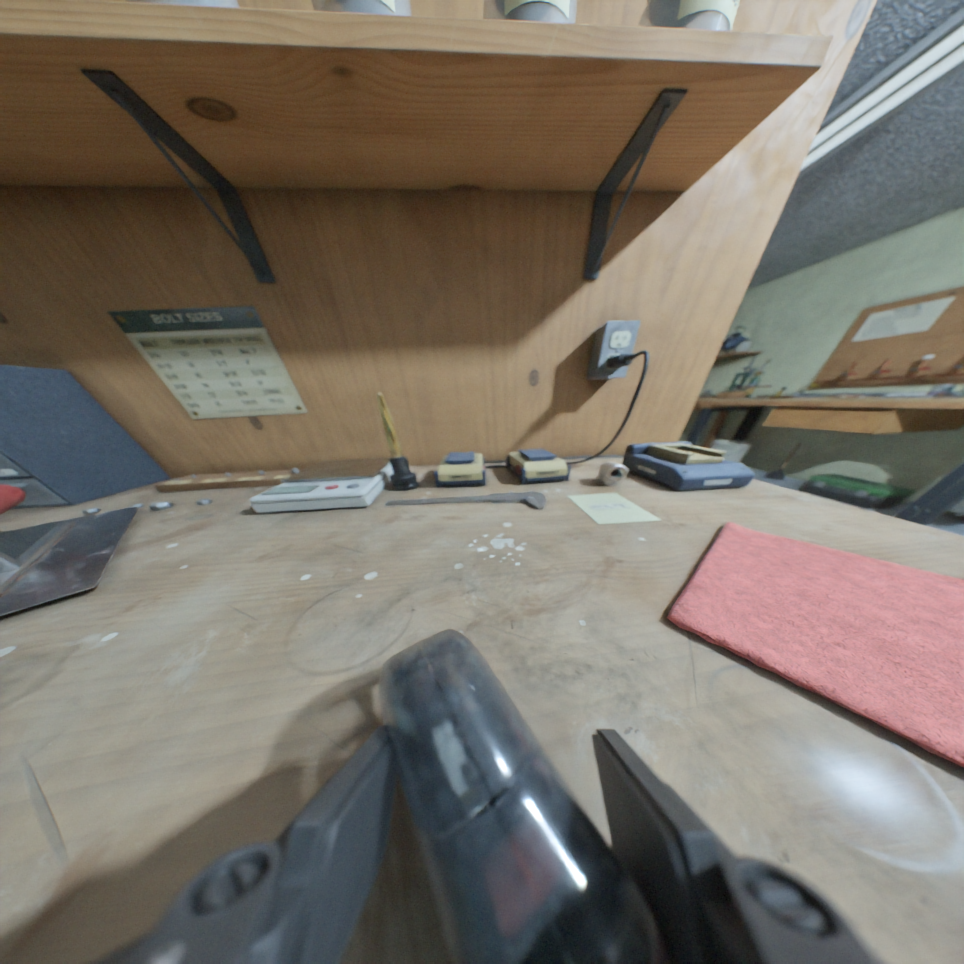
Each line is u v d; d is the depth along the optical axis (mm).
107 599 194
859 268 1774
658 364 477
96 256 337
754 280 2255
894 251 1629
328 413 483
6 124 234
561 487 397
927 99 866
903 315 1610
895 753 98
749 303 2446
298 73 206
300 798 92
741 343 2412
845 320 1862
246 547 259
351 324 403
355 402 475
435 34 192
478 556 230
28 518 354
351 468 426
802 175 1158
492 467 522
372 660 141
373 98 225
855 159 1086
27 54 190
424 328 414
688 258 387
